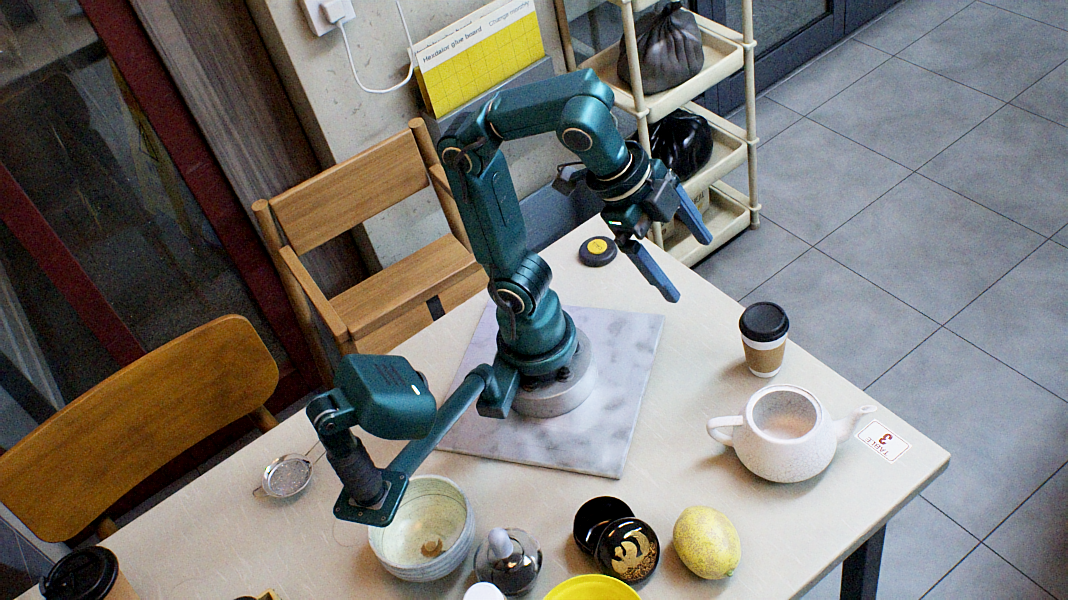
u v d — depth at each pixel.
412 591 1.210
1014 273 2.301
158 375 1.539
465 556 1.176
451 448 1.340
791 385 1.214
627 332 1.422
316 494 1.345
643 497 1.237
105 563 1.197
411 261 1.980
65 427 1.479
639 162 0.953
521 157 2.280
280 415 2.459
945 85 2.835
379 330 1.859
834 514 1.168
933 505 1.935
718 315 1.424
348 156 1.987
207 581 1.282
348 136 1.962
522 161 2.289
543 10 2.091
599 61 2.271
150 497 2.358
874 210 2.539
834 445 1.187
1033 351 2.139
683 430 1.296
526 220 2.358
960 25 3.023
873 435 1.232
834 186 2.633
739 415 1.218
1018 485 1.929
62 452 1.488
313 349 2.029
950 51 2.942
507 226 1.162
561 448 1.302
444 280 1.625
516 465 1.311
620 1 1.874
